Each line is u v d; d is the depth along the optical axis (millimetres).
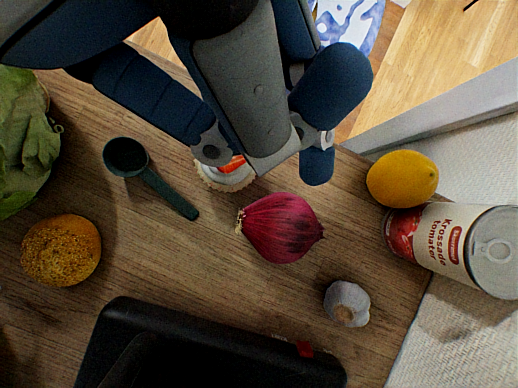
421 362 262
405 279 288
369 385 285
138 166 257
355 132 1216
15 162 189
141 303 241
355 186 281
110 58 70
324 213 278
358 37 390
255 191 271
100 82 73
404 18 1235
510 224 182
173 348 218
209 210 266
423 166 209
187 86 263
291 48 93
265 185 272
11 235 248
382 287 285
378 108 1226
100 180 256
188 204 257
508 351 199
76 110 253
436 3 1250
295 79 107
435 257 208
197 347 223
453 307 255
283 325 275
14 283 249
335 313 245
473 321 232
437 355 249
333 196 279
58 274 221
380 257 285
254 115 51
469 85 377
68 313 254
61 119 252
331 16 385
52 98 251
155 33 1124
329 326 280
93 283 256
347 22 388
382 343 286
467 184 303
